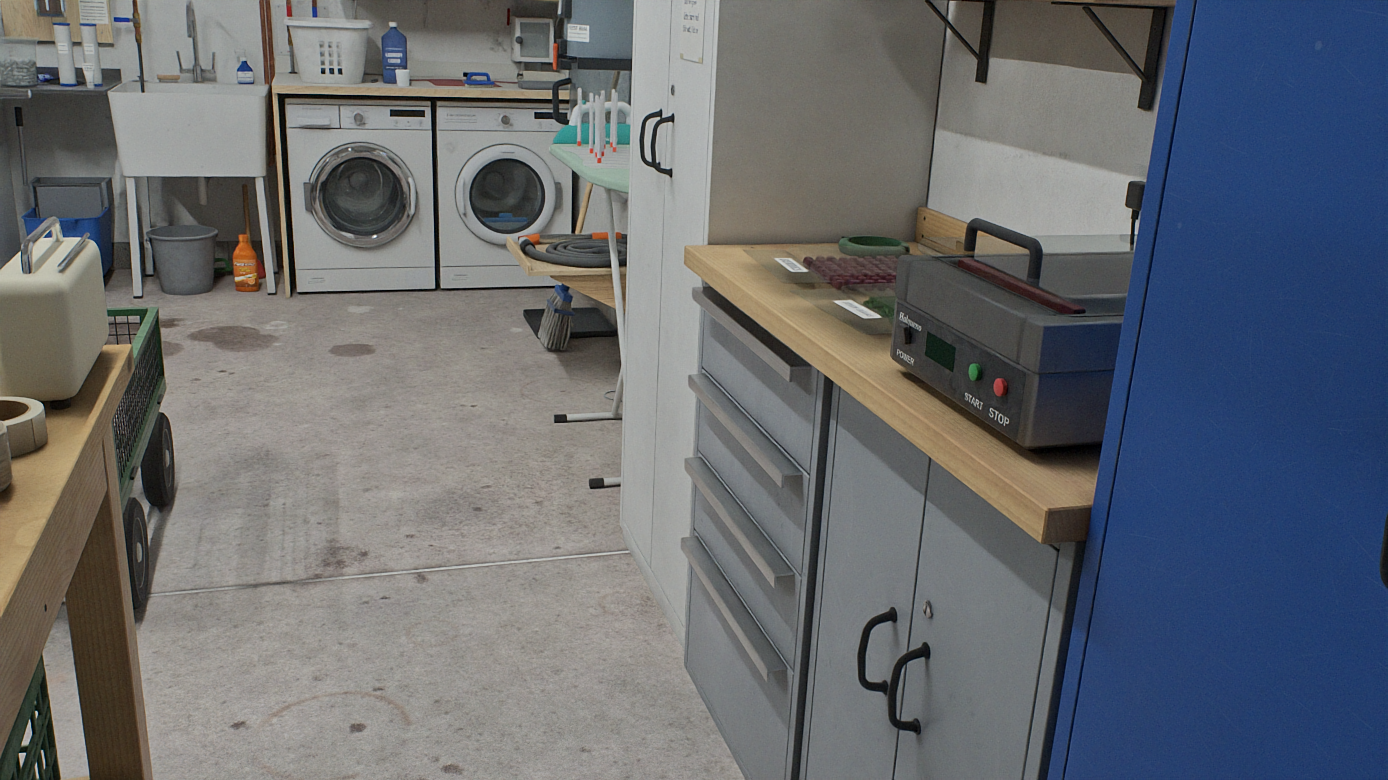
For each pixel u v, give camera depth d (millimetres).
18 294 1320
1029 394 1233
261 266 5565
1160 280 1035
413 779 2135
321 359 4436
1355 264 839
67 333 1353
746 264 2110
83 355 1411
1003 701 1320
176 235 5334
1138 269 1063
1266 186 914
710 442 2272
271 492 3283
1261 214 920
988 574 1337
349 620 2651
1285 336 903
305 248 5244
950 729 1441
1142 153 1743
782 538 1928
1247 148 931
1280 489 916
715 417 2234
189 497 3227
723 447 2197
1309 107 870
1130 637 1101
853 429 1665
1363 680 851
